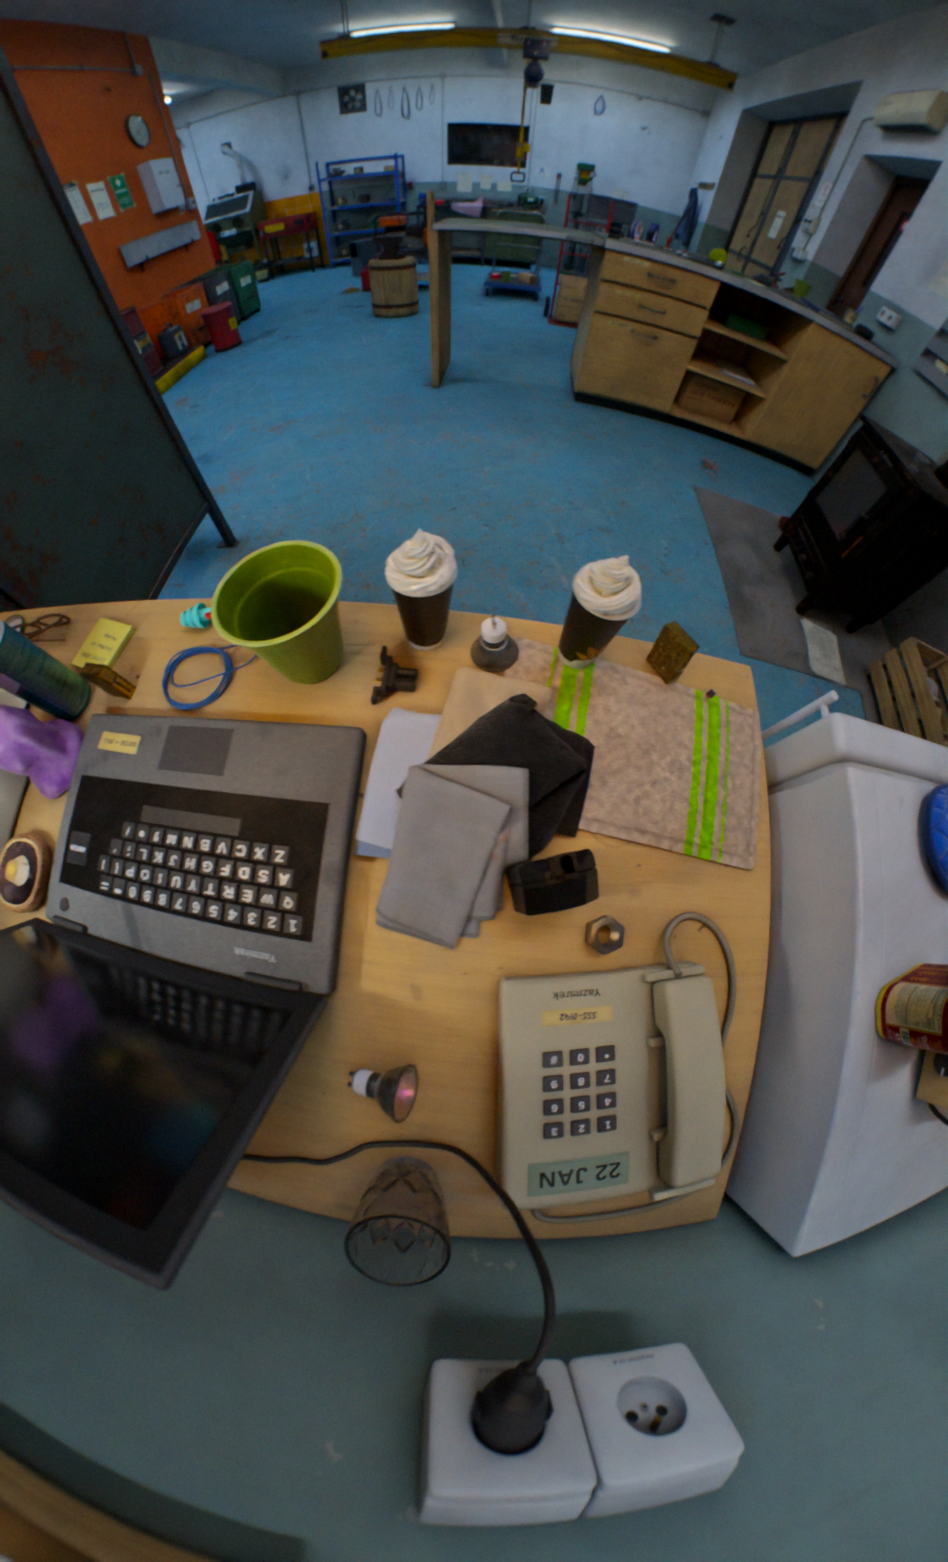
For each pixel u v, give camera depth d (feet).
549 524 4.786
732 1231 0.712
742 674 1.354
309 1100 0.941
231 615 1.057
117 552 2.886
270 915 1.020
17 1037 0.478
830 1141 0.623
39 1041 0.496
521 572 4.512
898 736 0.988
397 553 0.993
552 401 5.943
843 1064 0.700
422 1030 1.014
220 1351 0.305
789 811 1.195
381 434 5.462
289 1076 0.961
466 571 4.504
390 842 1.130
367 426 5.557
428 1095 0.957
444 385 6.079
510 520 4.791
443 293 4.513
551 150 5.909
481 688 1.233
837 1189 0.561
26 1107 0.349
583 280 6.499
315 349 6.970
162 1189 0.325
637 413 5.915
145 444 2.714
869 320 2.944
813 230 2.840
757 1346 0.292
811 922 0.993
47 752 1.048
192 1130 0.446
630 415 5.923
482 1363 0.329
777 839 1.238
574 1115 0.815
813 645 4.328
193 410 6.165
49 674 1.069
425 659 1.343
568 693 1.295
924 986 0.622
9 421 1.389
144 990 0.785
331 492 4.980
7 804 1.088
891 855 0.856
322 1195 0.841
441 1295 0.583
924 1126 0.578
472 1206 0.841
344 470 5.145
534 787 1.061
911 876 0.835
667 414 5.749
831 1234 0.506
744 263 6.406
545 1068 0.877
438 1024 1.020
